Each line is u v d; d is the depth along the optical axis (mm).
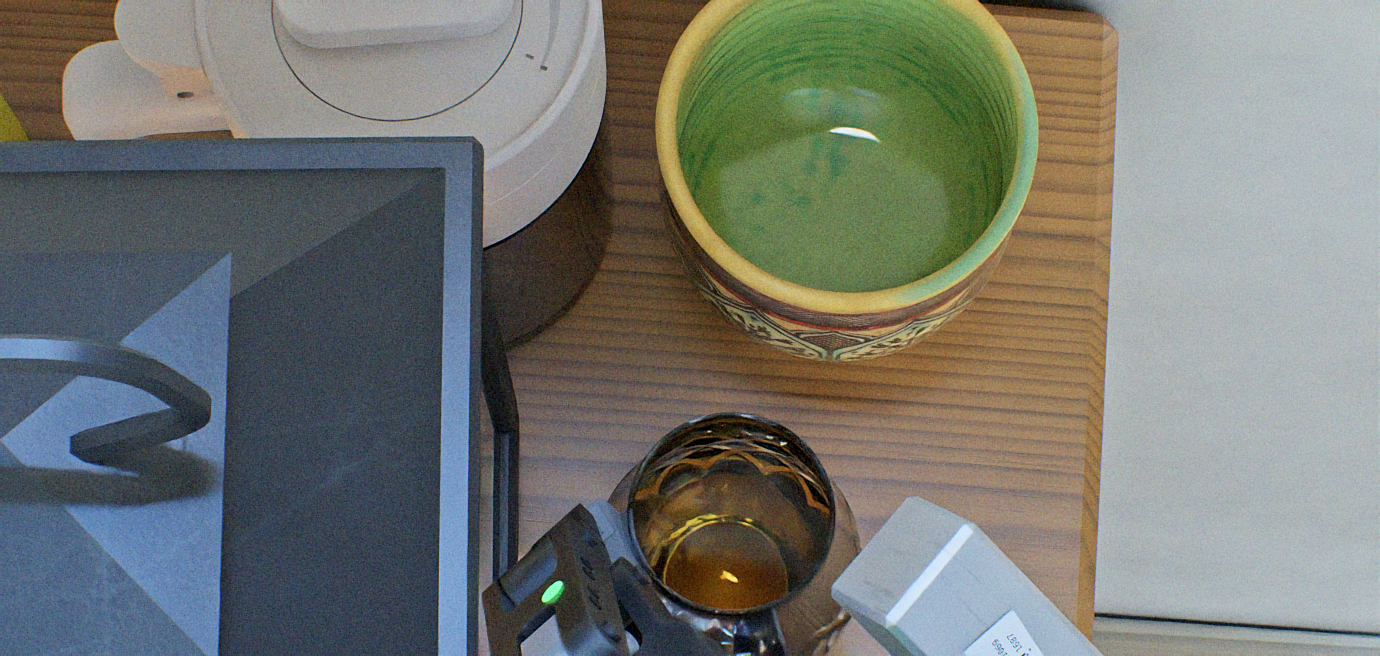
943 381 748
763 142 743
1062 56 772
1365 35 789
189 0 620
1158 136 884
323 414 513
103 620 466
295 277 514
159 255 485
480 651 715
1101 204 763
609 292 754
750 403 746
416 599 519
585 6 620
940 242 735
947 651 523
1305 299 1039
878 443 744
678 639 586
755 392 747
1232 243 982
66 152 545
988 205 728
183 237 522
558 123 617
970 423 745
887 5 705
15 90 768
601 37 631
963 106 730
